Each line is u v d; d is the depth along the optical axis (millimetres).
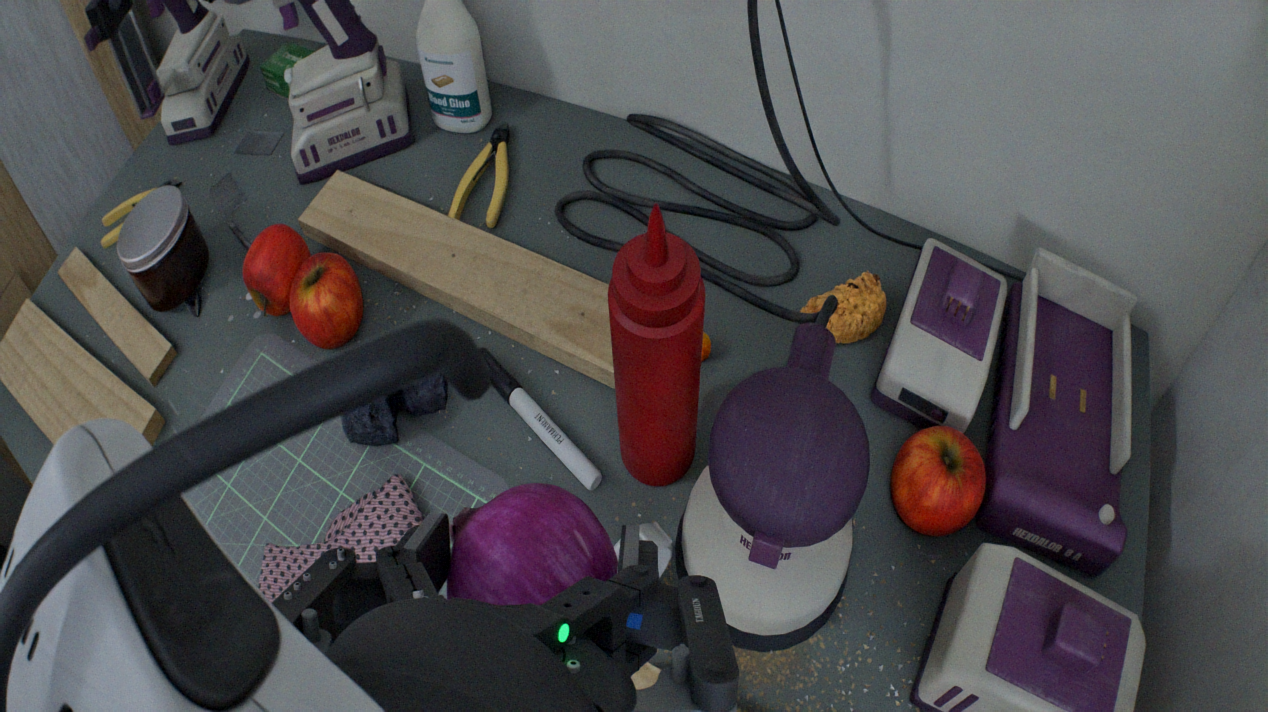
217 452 65
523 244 627
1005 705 366
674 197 655
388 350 72
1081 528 445
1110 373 525
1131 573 470
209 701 67
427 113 722
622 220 641
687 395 441
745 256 621
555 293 575
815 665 450
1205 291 526
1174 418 588
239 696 72
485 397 550
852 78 576
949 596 449
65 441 71
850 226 640
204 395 547
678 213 645
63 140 784
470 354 88
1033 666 364
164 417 534
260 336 574
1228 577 412
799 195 659
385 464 516
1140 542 482
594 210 647
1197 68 407
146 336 564
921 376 508
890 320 589
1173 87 429
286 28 573
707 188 661
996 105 527
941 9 494
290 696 80
